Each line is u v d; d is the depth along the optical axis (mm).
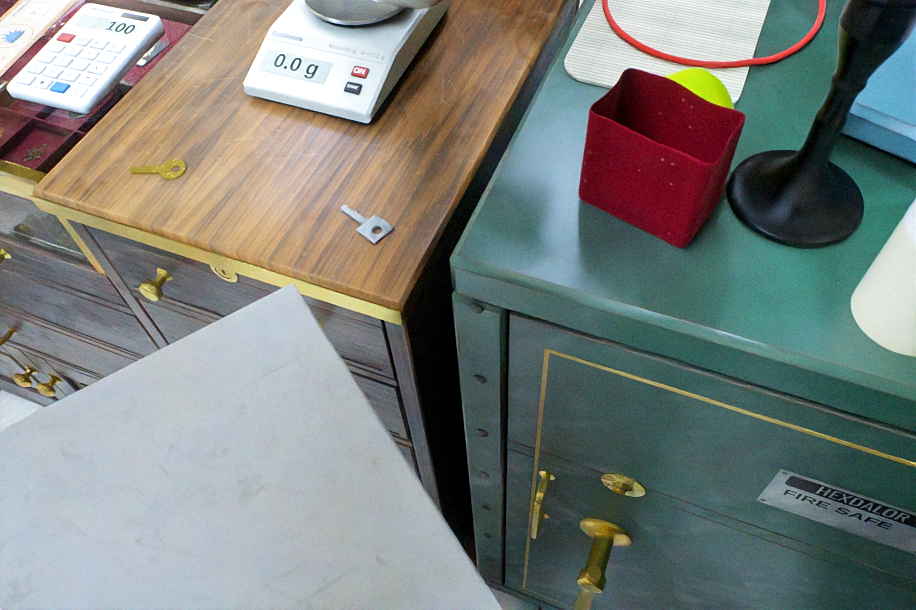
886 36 405
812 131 484
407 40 715
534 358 586
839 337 470
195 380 451
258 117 713
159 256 706
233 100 730
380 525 393
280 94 707
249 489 408
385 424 825
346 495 403
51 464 423
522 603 1314
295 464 416
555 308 518
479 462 806
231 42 786
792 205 513
